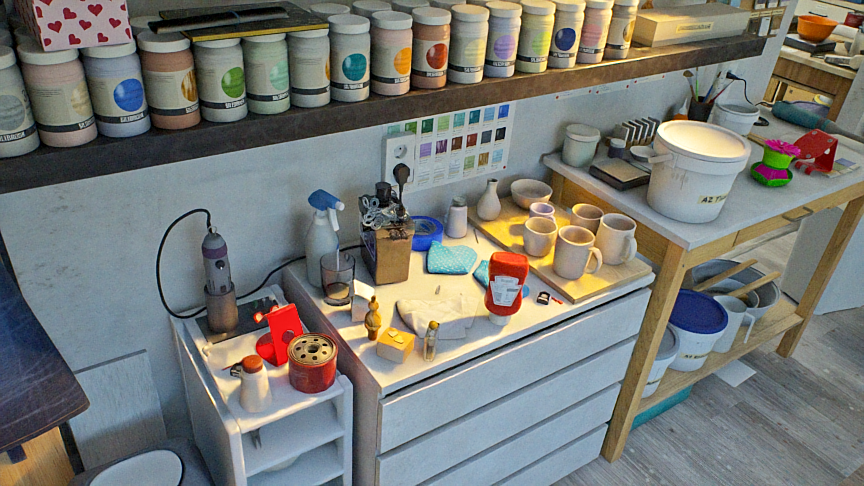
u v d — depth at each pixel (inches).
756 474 81.93
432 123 64.95
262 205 58.70
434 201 70.56
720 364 86.87
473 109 67.06
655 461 82.47
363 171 63.16
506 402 60.78
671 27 65.41
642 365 72.56
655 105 84.26
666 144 62.38
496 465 65.99
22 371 47.56
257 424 48.78
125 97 38.27
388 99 48.18
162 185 52.53
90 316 54.71
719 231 64.08
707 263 100.00
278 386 52.04
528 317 57.81
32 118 36.81
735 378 96.32
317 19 43.37
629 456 82.84
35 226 48.60
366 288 55.63
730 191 71.65
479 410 59.63
